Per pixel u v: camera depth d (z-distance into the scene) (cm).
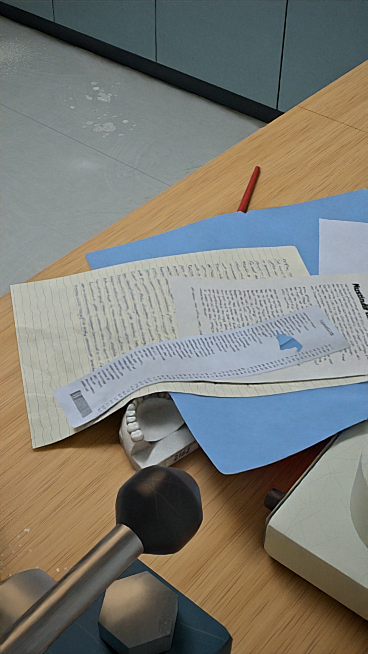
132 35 273.1
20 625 22.7
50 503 61.0
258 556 57.9
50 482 62.4
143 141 254.2
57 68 290.8
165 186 235.7
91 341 72.7
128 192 233.2
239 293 78.2
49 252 212.3
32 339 73.9
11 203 228.5
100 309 75.2
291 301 77.5
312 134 101.7
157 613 28.4
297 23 228.0
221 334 73.5
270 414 64.2
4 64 292.7
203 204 90.1
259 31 238.0
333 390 67.3
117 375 68.7
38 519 60.0
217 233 84.5
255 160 97.0
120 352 71.0
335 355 72.2
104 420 67.1
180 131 259.0
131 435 62.3
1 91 277.5
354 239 85.4
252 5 234.8
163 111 268.5
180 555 57.9
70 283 79.4
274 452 59.3
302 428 61.4
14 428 66.3
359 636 53.7
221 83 258.4
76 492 61.8
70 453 64.5
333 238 85.5
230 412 64.3
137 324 72.9
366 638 53.6
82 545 58.4
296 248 84.1
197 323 73.9
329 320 75.5
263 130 102.3
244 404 65.6
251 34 240.5
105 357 71.1
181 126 261.3
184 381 66.9
